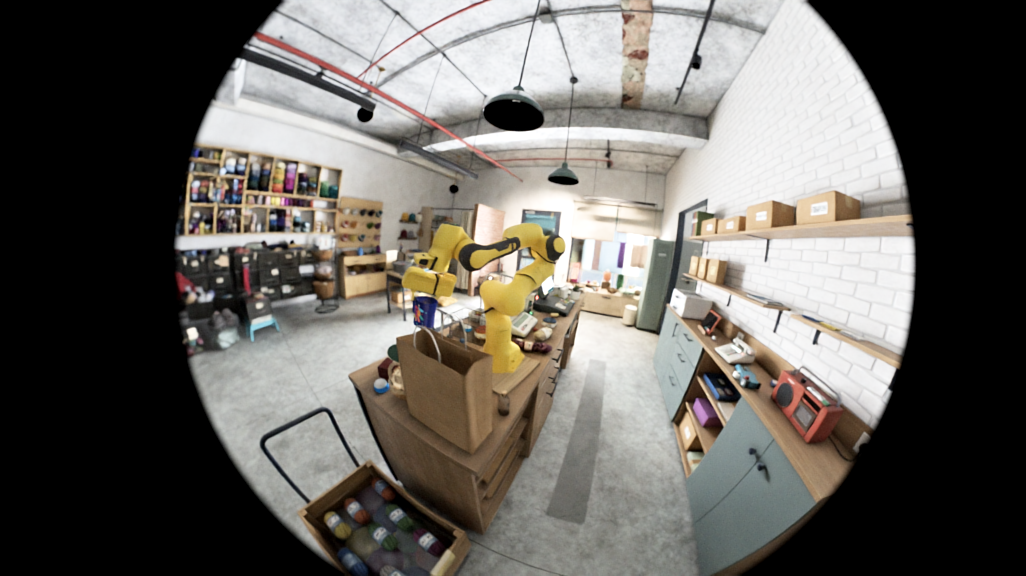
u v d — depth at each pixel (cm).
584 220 490.3
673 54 116.9
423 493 58.1
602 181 471.7
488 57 155.8
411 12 84.2
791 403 42.5
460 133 302.5
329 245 279.5
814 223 48.1
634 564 35.9
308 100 148.7
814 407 30.4
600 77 175.2
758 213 91.8
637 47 120.6
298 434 60.8
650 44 114.4
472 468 38.0
